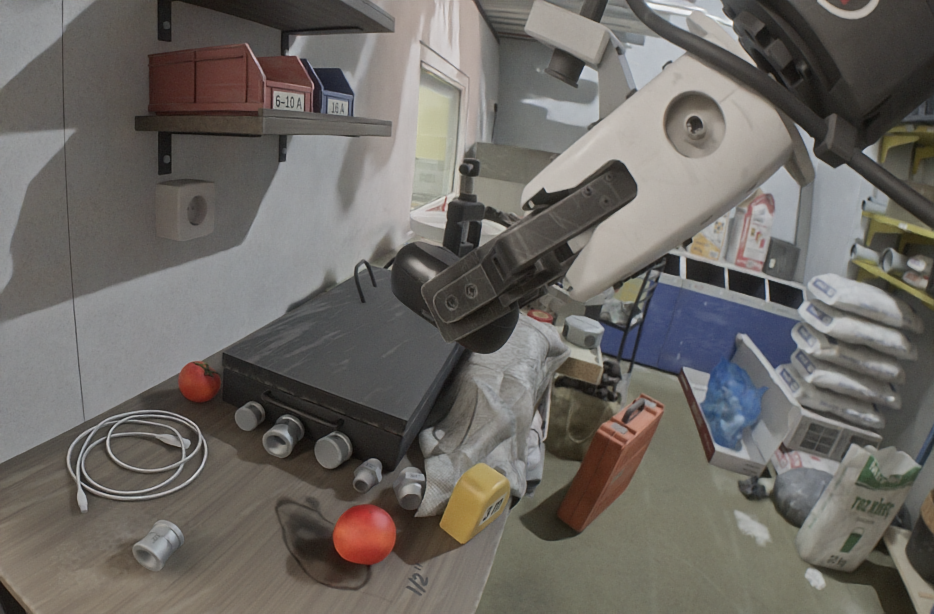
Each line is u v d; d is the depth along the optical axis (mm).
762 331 1549
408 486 424
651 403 1218
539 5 143
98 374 601
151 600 345
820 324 953
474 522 361
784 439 1081
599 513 1225
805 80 56
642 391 1944
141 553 383
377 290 823
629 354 2252
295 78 520
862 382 725
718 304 1770
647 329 2145
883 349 621
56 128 478
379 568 361
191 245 680
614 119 110
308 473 495
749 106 70
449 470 430
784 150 65
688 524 1050
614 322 1864
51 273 516
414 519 413
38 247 496
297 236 907
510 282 155
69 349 557
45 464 511
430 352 592
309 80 508
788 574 622
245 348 622
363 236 1179
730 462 1201
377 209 1222
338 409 514
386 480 473
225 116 464
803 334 1086
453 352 621
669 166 95
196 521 434
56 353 544
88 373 588
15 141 447
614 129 110
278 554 390
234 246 758
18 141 450
